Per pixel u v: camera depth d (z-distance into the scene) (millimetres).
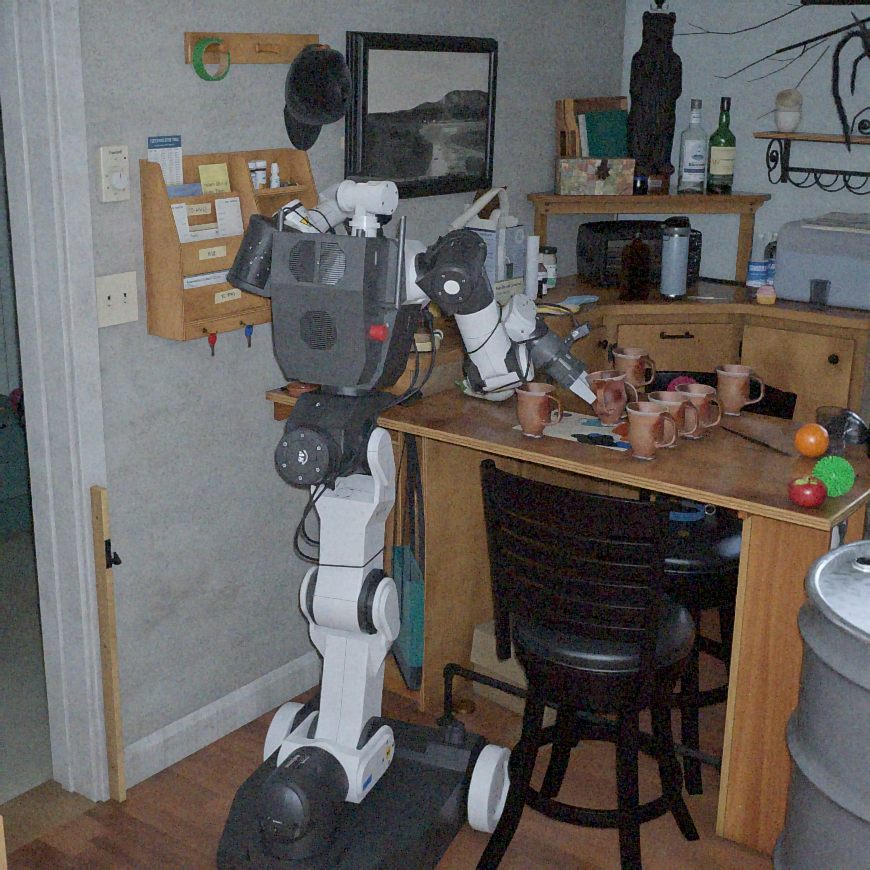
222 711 3471
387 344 2583
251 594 3499
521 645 2782
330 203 3105
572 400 3353
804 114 4197
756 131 4305
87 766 3164
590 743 3485
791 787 2447
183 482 3220
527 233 4255
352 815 2845
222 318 3059
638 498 4205
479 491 3650
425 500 3453
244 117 3158
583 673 2671
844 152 4147
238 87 3124
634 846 2769
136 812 3143
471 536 3660
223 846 2729
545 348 2938
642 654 2614
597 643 2667
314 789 2646
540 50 4120
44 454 2967
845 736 2218
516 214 4183
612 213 4265
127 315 2974
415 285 2584
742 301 4100
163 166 2974
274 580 3564
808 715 2335
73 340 2854
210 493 3303
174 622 3285
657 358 4077
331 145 3424
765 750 2958
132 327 2999
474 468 3608
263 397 3394
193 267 3010
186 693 3367
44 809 3143
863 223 3924
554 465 2891
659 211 4284
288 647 3665
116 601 3115
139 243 2970
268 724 3556
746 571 2886
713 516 3352
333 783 2697
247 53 3103
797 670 2864
